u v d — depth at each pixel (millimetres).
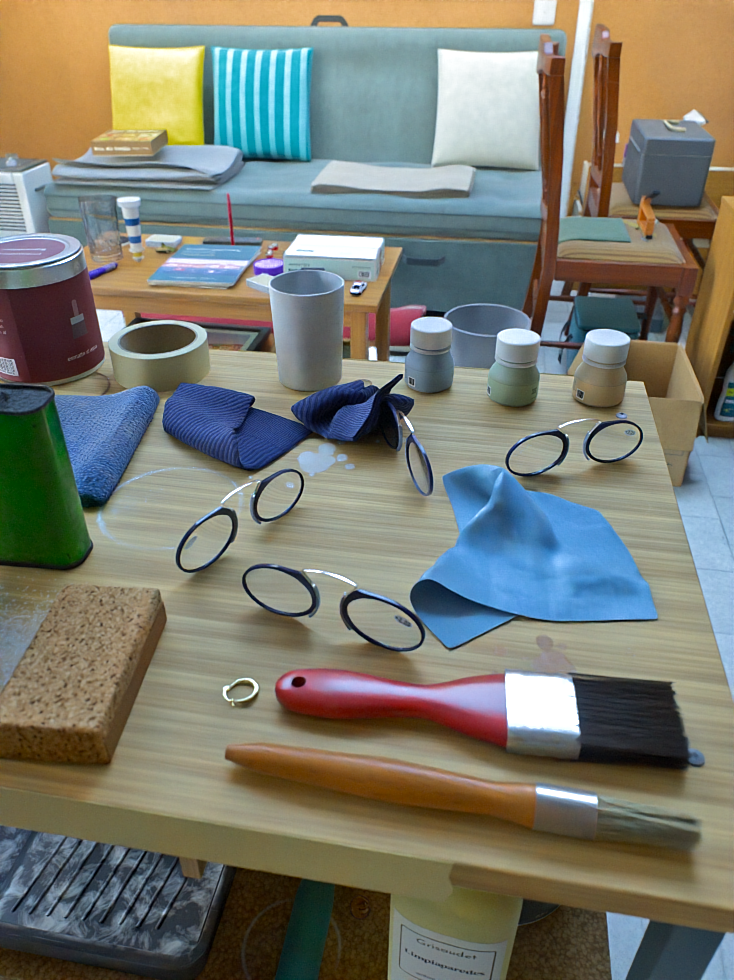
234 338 2337
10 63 3504
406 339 2558
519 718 407
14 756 401
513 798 365
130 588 474
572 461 650
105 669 419
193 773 398
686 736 417
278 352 748
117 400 709
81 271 746
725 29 2970
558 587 509
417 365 741
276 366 804
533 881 355
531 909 624
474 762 404
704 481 1974
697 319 2227
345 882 384
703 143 2349
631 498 604
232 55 3052
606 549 549
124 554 547
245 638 478
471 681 432
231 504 598
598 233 2194
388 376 785
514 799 365
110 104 3528
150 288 1951
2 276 699
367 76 3107
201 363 771
